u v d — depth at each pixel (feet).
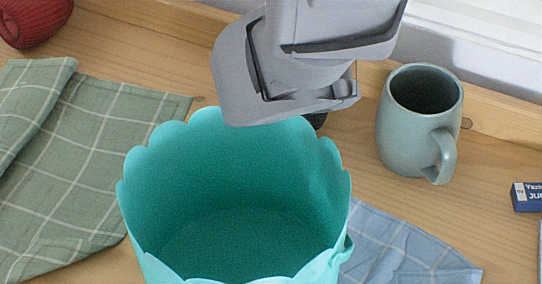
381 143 2.766
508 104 2.836
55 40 3.254
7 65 3.150
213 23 3.125
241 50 2.170
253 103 2.160
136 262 2.602
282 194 2.656
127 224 2.307
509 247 2.656
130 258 2.611
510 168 2.867
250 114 2.174
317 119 2.818
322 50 1.602
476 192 2.798
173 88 3.092
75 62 3.080
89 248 2.575
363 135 2.956
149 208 2.506
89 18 3.340
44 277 2.561
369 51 1.616
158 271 2.147
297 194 2.618
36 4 3.093
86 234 2.662
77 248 2.567
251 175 2.641
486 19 2.718
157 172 2.490
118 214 2.712
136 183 2.411
